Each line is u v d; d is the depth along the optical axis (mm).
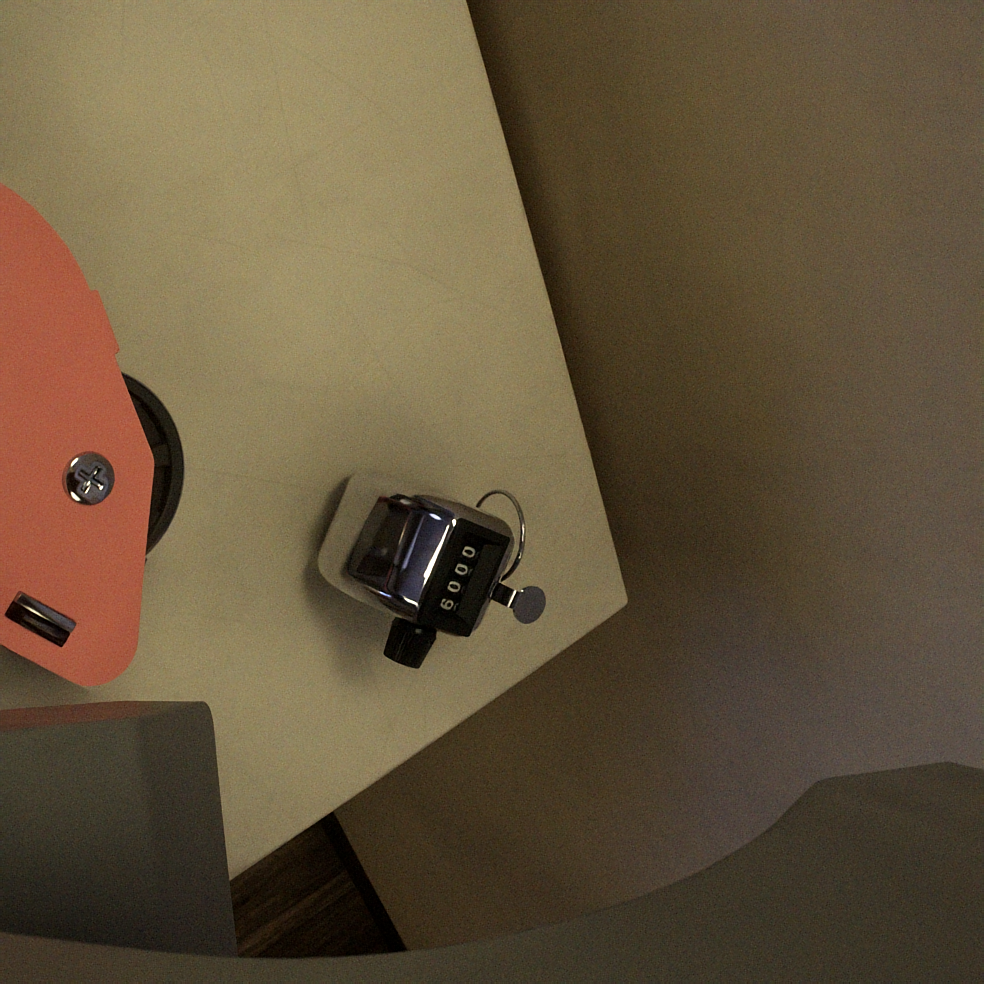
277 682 290
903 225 264
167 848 105
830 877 53
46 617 183
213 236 250
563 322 407
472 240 296
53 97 218
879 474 315
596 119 335
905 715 359
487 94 288
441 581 254
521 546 282
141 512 194
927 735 354
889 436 304
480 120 288
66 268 176
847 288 290
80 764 92
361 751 314
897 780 81
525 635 343
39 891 86
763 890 51
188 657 272
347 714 307
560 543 344
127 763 98
